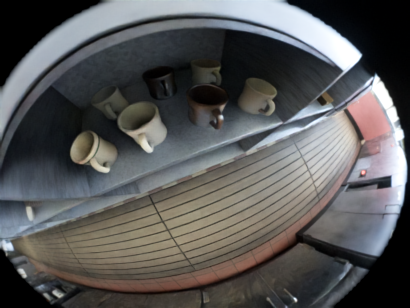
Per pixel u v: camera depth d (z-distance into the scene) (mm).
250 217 689
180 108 312
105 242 643
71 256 569
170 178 621
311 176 738
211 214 705
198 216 696
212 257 632
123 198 599
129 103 322
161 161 280
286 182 732
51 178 149
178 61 311
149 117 265
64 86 177
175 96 323
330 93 313
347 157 779
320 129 852
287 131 681
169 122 302
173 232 675
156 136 251
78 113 298
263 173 748
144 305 313
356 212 275
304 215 671
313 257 319
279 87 234
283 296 178
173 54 270
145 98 324
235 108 312
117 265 598
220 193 725
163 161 280
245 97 261
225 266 611
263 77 256
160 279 581
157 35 168
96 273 550
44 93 115
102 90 234
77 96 252
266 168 755
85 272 538
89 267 561
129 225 681
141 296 421
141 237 667
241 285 407
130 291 522
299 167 757
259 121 303
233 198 717
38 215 233
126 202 714
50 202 252
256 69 252
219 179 743
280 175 743
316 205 682
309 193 708
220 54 312
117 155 279
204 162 637
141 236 665
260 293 278
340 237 256
